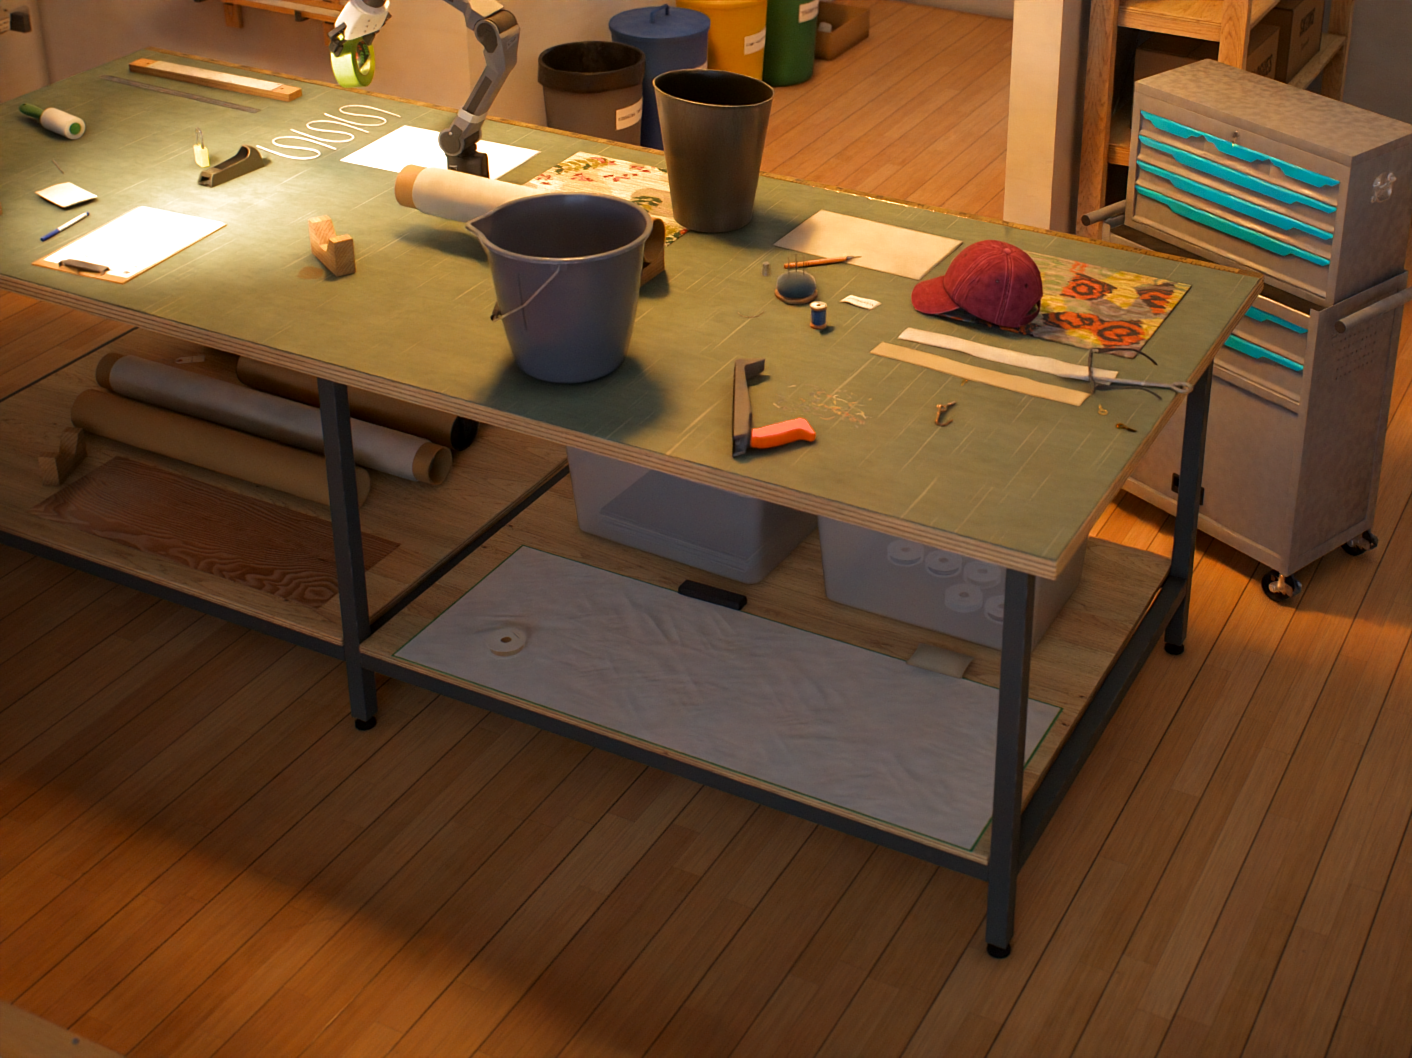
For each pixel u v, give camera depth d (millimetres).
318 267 4080
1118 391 3662
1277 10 6150
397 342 3785
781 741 3800
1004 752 3422
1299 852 3867
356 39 4494
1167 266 4162
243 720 4172
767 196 4461
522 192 4083
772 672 3996
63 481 4599
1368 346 4511
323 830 3872
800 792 3668
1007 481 3365
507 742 4124
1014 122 5637
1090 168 5765
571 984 3523
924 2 8741
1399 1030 3462
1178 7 5592
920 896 3738
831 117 7466
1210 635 4512
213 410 4802
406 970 3546
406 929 3636
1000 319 3860
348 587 4010
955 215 4384
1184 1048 3417
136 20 6999
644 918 3673
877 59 8077
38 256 4103
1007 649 3341
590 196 3753
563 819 3913
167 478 4622
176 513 4487
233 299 3939
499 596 4218
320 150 4660
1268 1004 3511
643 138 7010
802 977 3548
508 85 6644
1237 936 3660
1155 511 4988
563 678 3965
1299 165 4339
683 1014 3465
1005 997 3514
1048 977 3559
